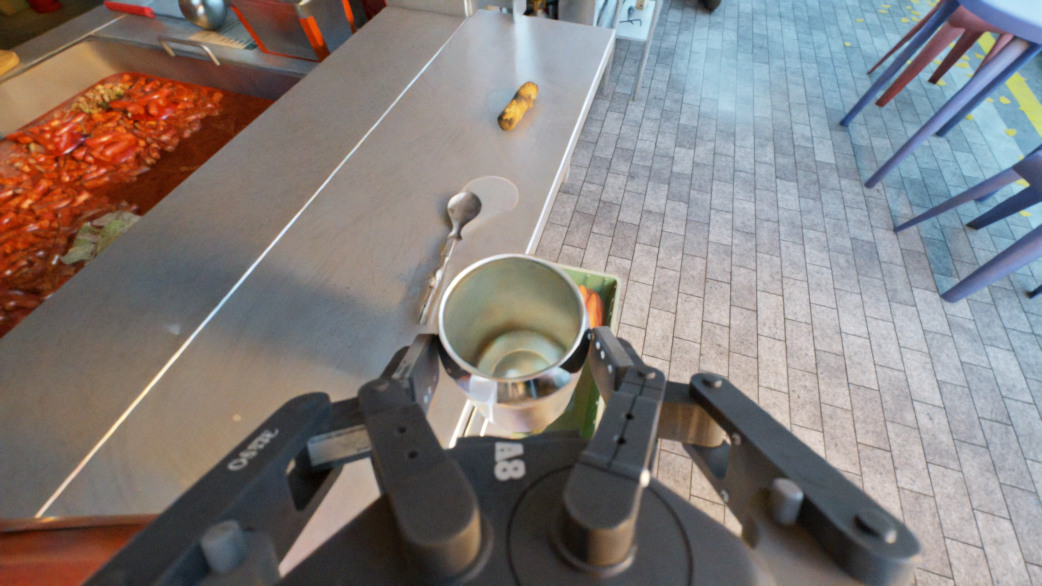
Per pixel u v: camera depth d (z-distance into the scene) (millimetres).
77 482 247
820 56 2331
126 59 710
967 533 1006
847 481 72
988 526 1015
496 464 78
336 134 441
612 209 1624
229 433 264
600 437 78
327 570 57
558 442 85
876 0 2769
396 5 617
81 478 248
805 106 2045
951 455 1109
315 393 103
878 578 59
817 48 2383
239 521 69
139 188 565
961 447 1121
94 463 253
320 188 394
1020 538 1001
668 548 60
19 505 239
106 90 673
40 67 643
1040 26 1135
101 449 257
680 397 108
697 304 1376
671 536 62
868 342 1301
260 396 278
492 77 509
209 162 413
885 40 2447
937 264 1483
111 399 275
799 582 61
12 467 251
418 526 55
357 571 57
